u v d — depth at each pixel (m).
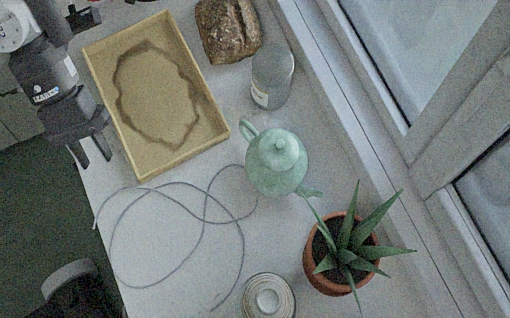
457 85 0.792
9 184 2.062
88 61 1.195
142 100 1.193
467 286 0.965
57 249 1.980
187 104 1.190
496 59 0.692
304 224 1.108
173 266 1.081
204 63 1.231
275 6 1.191
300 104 1.197
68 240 1.991
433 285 0.965
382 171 1.036
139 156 1.150
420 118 0.927
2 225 2.010
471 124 0.759
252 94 1.181
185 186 1.135
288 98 1.202
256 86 1.127
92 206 1.122
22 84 0.803
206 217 1.113
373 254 0.939
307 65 1.134
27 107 1.822
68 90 0.830
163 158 1.148
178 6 1.281
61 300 1.709
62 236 1.996
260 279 0.947
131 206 1.121
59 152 2.105
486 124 0.727
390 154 1.047
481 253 0.890
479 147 0.764
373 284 1.068
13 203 2.038
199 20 1.208
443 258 0.981
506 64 0.586
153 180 1.140
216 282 1.070
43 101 0.810
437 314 0.967
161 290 1.065
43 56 0.781
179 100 1.193
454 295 0.960
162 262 1.083
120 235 1.101
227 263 1.082
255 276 0.962
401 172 1.035
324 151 1.160
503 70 0.590
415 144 0.977
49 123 0.853
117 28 1.262
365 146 1.053
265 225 1.107
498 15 0.660
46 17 0.772
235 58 1.198
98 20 0.911
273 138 1.038
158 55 1.230
